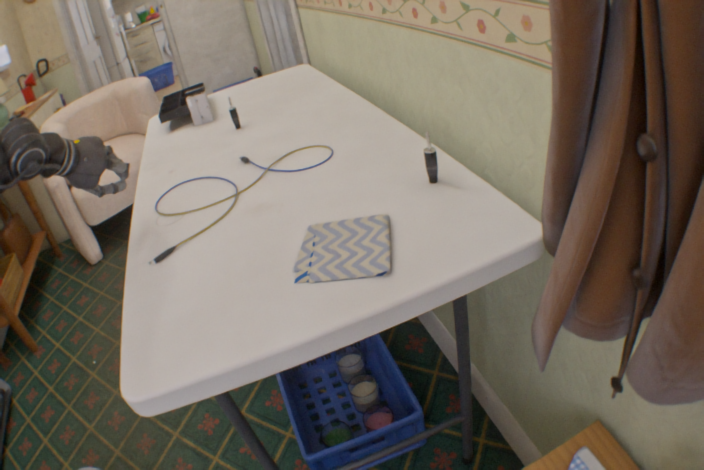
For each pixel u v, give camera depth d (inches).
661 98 8.69
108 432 50.96
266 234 27.15
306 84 51.33
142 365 20.04
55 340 68.22
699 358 9.27
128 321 22.92
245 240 27.07
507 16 21.11
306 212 28.25
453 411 46.65
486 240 22.79
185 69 112.74
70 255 91.88
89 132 95.13
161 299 23.98
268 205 29.90
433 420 46.29
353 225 25.55
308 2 54.19
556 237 16.58
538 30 19.38
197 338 21.00
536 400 33.69
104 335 67.28
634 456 21.79
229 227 28.66
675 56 7.45
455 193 26.81
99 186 28.35
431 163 27.18
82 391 57.57
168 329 21.86
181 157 40.81
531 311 30.50
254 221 28.63
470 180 27.67
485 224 23.87
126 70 179.90
